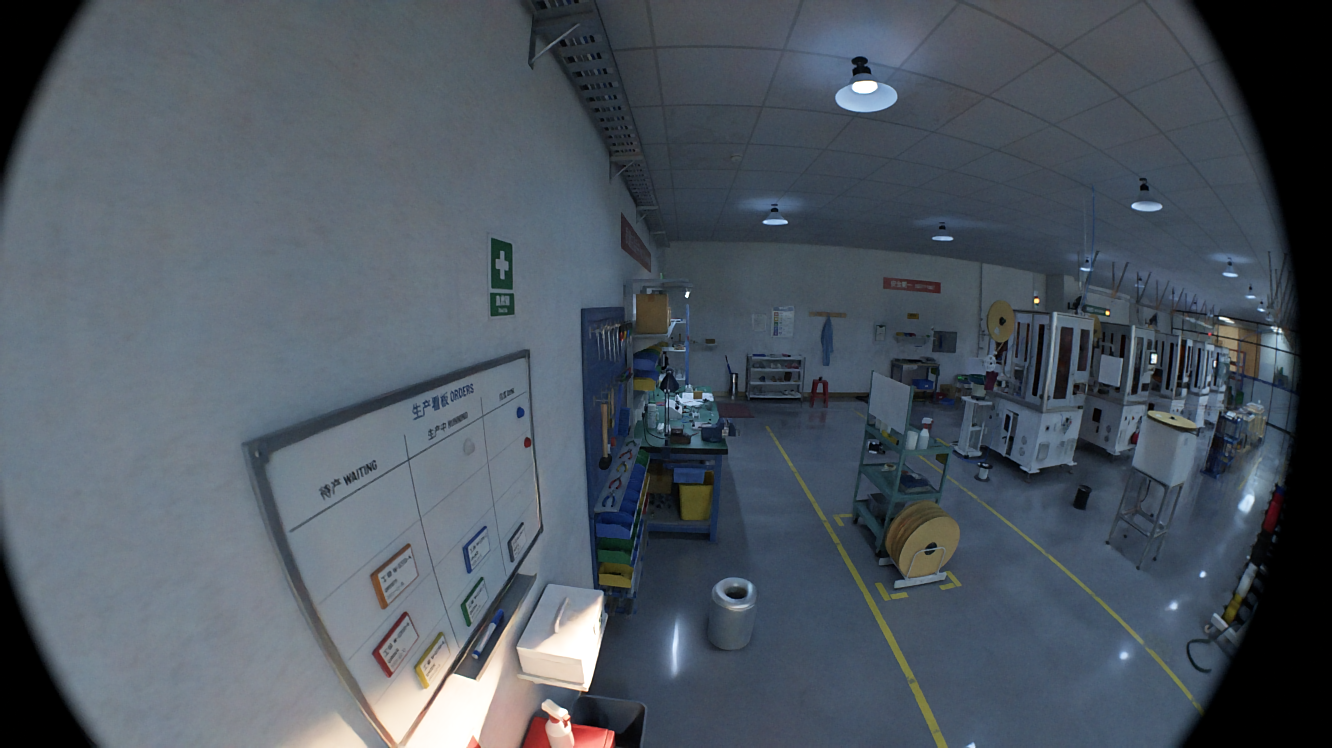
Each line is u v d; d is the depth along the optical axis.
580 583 1.515
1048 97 0.950
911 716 1.061
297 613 0.277
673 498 3.256
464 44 0.556
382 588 0.414
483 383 0.760
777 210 4.251
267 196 0.261
